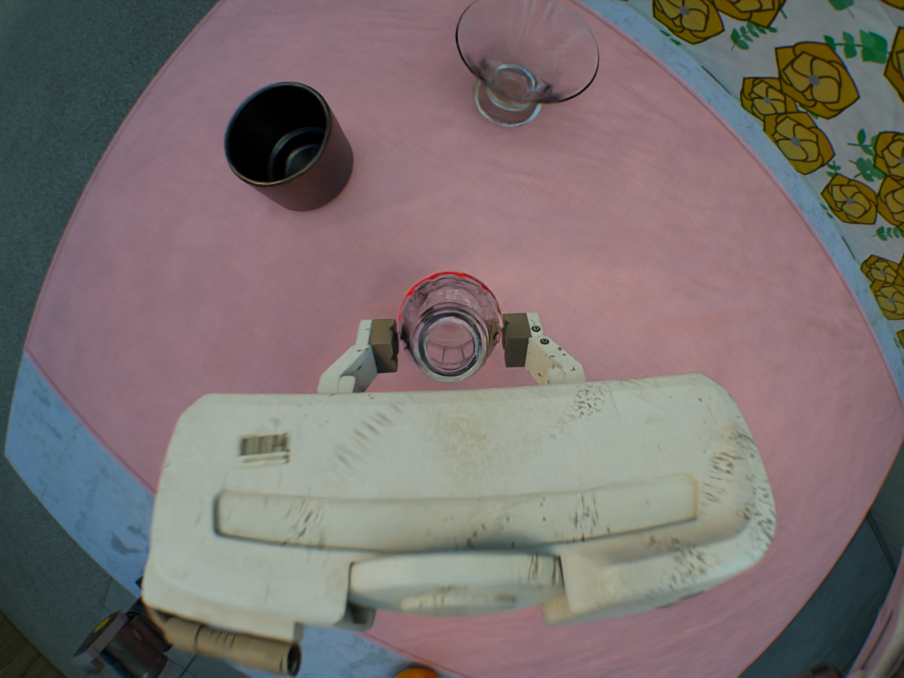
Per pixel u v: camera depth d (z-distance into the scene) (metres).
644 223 0.345
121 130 0.321
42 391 0.342
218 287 0.340
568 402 0.122
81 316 0.336
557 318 0.350
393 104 0.331
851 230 0.328
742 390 0.362
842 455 0.379
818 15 0.165
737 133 0.340
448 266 0.344
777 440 0.370
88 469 0.351
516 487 0.104
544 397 0.124
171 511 0.098
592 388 0.126
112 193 0.327
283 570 0.088
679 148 0.340
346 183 0.315
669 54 0.332
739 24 0.245
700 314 0.354
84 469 0.351
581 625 0.381
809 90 0.241
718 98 0.337
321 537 0.098
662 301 0.352
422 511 0.103
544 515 0.099
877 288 0.346
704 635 0.394
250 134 0.266
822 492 0.382
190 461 0.112
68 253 0.330
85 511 0.355
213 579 0.085
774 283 0.354
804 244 0.352
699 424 0.111
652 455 0.106
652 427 0.113
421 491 0.105
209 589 0.083
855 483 0.386
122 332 0.340
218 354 0.344
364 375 0.162
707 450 0.104
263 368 0.347
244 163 0.265
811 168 0.320
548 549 0.090
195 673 1.377
